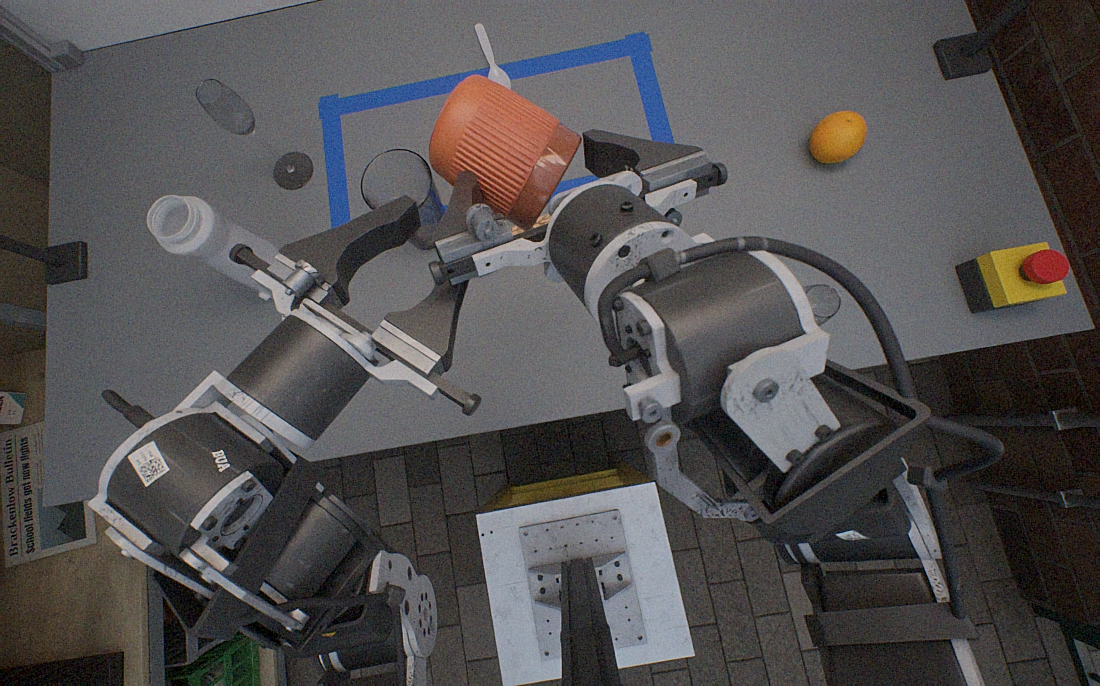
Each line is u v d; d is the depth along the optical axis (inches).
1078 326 23.15
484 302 25.73
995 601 48.12
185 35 30.33
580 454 53.81
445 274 9.60
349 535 11.05
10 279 46.48
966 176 24.84
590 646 20.83
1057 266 20.72
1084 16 34.23
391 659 13.61
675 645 33.06
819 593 11.40
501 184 11.93
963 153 25.06
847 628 10.12
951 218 24.52
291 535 10.25
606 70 27.55
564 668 19.39
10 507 38.48
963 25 26.29
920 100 25.74
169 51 30.22
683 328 5.92
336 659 13.49
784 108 26.28
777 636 49.14
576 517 34.73
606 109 27.12
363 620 11.27
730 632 49.53
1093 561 40.41
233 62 29.69
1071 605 42.96
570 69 27.74
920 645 9.42
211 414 9.31
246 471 8.37
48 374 27.03
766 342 6.04
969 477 50.26
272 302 26.70
